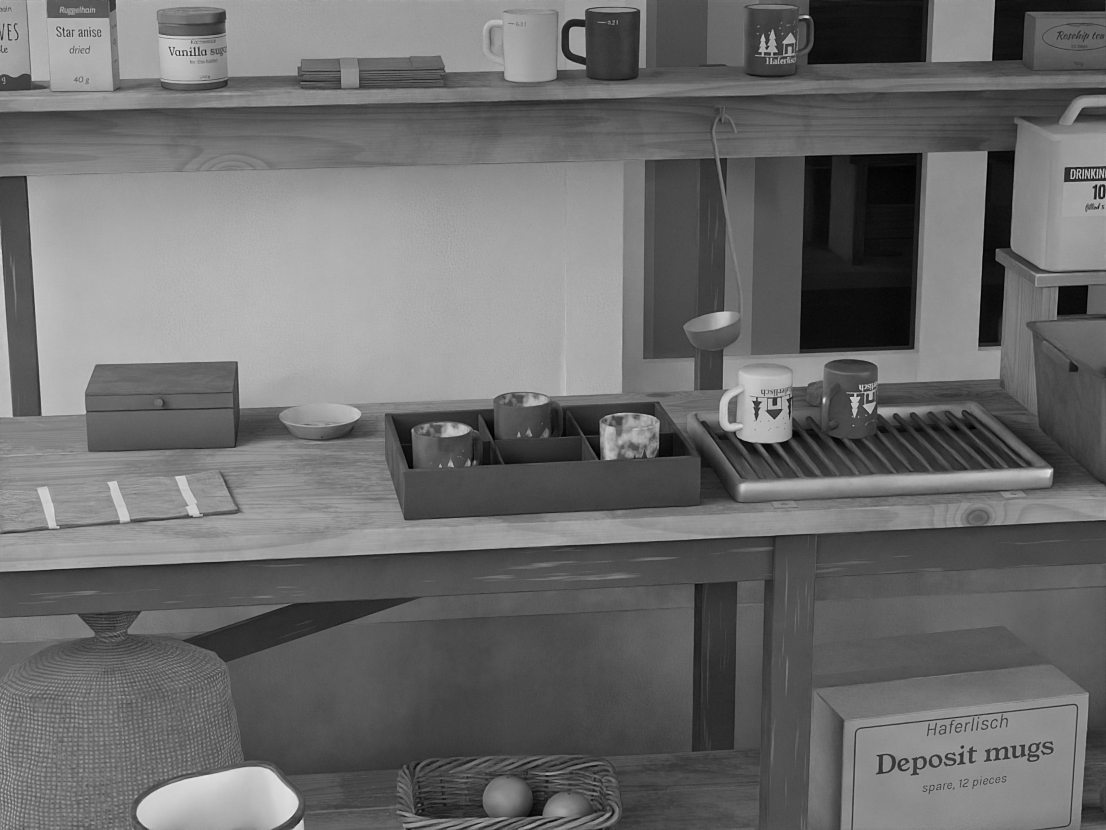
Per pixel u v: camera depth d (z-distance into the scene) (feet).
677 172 12.573
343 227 11.811
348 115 10.957
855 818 10.575
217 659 10.588
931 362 12.953
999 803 10.749
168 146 10.884
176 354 11.872
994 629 11.483
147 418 10.598
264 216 11.743
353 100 10.482
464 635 12.470
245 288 11.828
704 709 11.748
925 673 10.944
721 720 11.777
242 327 11.880
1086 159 10.818
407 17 11.572
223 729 10.504
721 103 11.179
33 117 10.766
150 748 10.282
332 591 9.758
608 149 11.166
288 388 11.997
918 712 10.514
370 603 11.478
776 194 12.679
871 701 10.631
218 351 11.897
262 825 5.544
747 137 11.241
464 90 10.536
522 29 10.600
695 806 11.182
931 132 11.357
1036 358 10.814
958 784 10.666
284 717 12.461
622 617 12.564
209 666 10.488
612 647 12.604
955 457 10.311
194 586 9.672
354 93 10.474
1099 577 12.898
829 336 12.937
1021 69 11.062
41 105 10.304
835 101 11.251
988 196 12.843
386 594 9.793
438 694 12.546
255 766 5.521
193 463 10.451
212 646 11.429
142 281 11.749
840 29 12.482
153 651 10.436
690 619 12.619
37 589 9.585
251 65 11.533
